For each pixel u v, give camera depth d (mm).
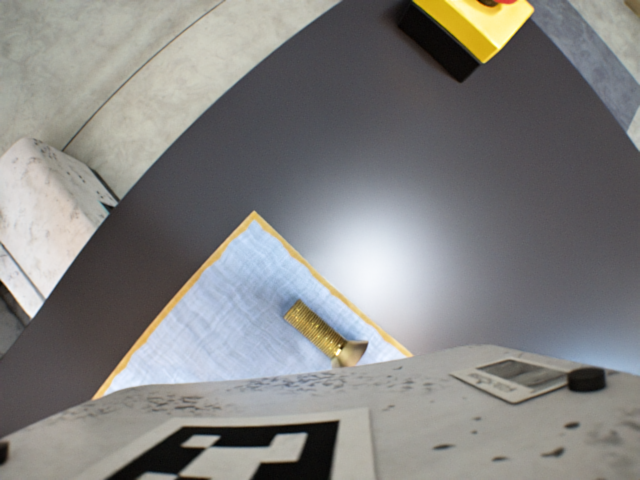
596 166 255
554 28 1155
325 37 217
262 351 197
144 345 185
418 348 214
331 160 212
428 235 220
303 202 208
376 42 223
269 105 208
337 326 205
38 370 171
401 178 219
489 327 224
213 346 192
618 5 1250
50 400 171
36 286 461
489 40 180
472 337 221
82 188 575
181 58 887
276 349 198
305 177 209
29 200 459
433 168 224
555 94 251
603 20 1224
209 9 909
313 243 207
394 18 228
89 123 830
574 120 253
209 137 200
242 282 198
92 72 836
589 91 261
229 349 194
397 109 222
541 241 236
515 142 238
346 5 222
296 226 206
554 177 243
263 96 207
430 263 219
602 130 260
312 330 185
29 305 443
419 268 217
